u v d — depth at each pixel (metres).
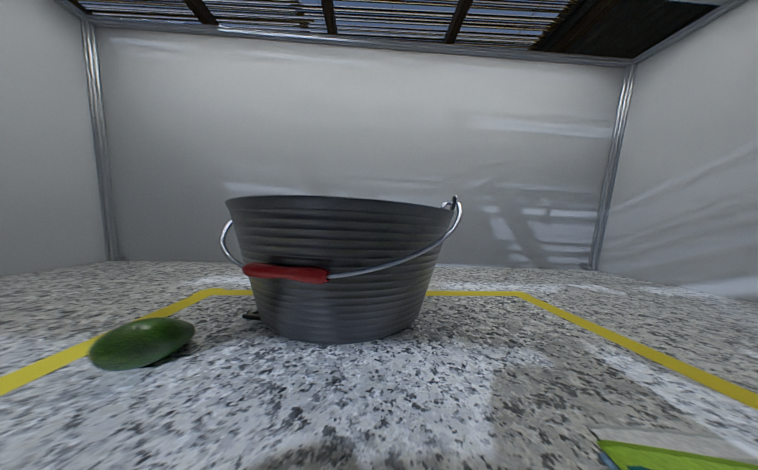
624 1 1.040
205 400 0.180
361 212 0.208
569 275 0.715
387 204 0.211
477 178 0.765
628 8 1.075
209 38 0.663
